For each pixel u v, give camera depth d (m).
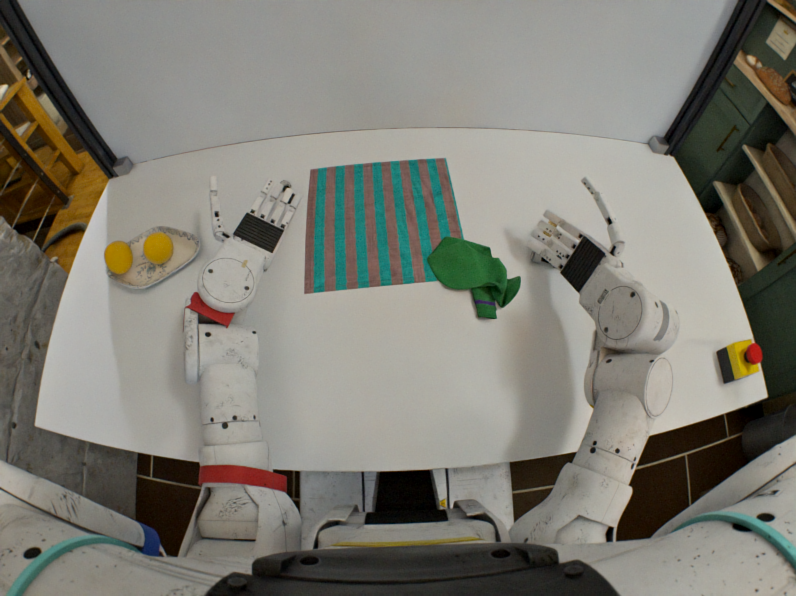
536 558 0.090
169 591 0.067
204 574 0.086
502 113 0.738
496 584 0.079
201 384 0.391
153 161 0.766
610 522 0.298
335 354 0.548
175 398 0.511
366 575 0.093
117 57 0.490
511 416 0.503
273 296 0.592
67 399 0.496
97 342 0.551
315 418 0.504
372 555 0.112
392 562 0.103
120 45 0.468
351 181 0.702
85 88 0.525
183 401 0.510
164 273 0.605
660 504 0.997
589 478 0.321
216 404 0.378
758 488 0.106
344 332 0.564
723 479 0.999
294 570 0.094
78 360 0.532
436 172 0.711
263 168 0.729
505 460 0.474
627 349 0.393
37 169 1.233
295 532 0.358
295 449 0.483
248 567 0.107
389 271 0.610
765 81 0.779
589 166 0.731
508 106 0.720
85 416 0.485
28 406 0.624
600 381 0.394
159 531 0.969
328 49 0.583
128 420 0.489
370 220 0.658
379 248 0.630
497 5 0.504
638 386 0.342
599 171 0.725
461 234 0.643
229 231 0.655
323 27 0.539
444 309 0.580
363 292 0.594
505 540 0.305
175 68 0.558
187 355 0.376
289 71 0.618
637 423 0.331
